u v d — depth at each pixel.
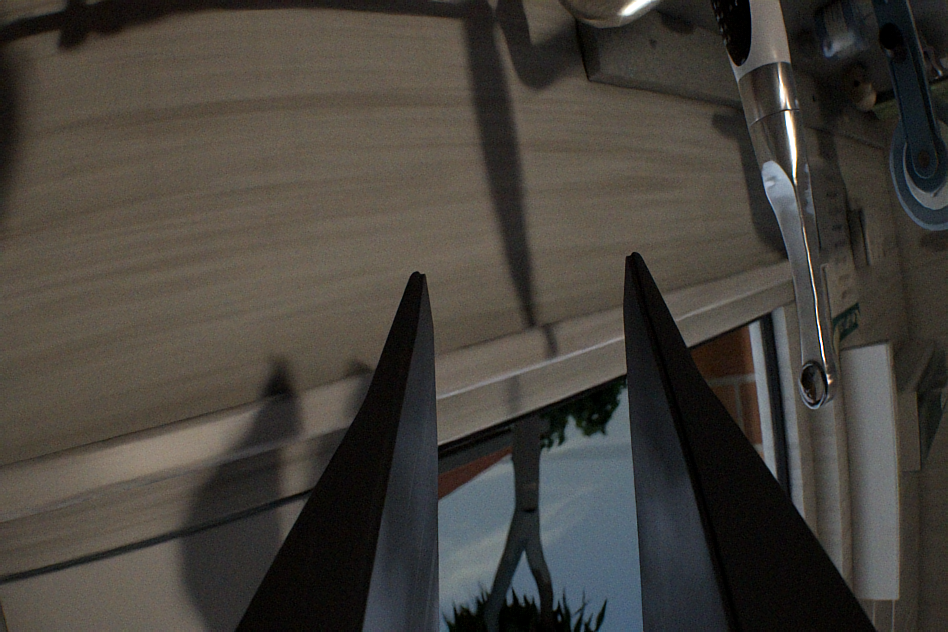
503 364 0.322
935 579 0.947
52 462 0.183
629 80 0.436
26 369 0.194
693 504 0.072
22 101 0.197
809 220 0.165
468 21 0.362
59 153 0.210
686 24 0.495
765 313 0.672
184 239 0.247
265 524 0.297
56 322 0.205
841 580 0.059
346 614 0.065
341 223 0.298
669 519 0.085
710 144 0.523
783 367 0.674
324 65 0.299
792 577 0.061
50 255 0.205
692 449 0.076
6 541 0.202
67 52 0.213
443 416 0.367
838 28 0.465
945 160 0.309
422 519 0.099
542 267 0.376
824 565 0.061
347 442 0.083
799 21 0.519
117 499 0.246
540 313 0.371
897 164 0.381
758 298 0.624
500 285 0.354
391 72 0.324
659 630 0.093
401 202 0.320
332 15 0.305
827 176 0.724
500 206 0.361
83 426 0.209
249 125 0.271
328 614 0.065
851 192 0.802
